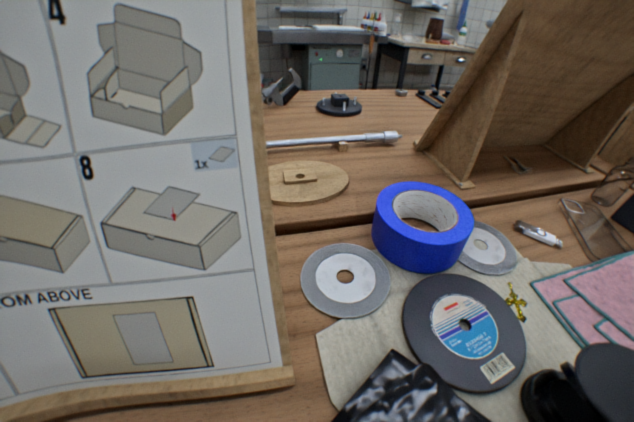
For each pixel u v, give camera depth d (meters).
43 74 0.120
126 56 0.128
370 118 0.666
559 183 0.465
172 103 0.140
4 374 0.155
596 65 0.378
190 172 0.152
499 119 0.479
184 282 0.168
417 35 2.314
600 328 0.225
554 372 0.188
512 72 0.371
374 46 2.313
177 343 0.178
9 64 0.116
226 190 0.159
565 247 0.330
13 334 0.150
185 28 0.132
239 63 0.143
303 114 0.671
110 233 0.150
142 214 0.151
